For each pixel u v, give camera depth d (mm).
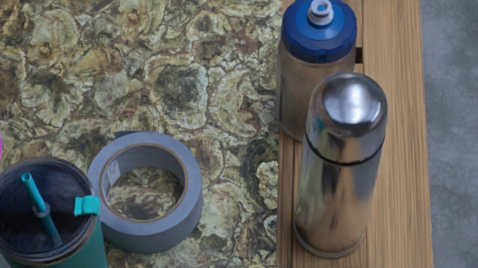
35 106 1099
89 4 1161
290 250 1022
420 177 1059
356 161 843
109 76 1116
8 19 1152
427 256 1018
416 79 1114
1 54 1130
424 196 1049
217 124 1088
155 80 1114
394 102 1101
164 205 1044
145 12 1156
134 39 1139
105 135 1082
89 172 1011
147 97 1104
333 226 949
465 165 2049
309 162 876
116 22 1150
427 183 1056
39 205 814
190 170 1012
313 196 915
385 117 820
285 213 1040
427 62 2163
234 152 1072
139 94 1106
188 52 1131
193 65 1123
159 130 1085
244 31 1143
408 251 1020
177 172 1048
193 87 1109
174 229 991
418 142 1078
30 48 1134
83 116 1093
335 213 925
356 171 858
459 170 2044
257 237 1027
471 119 2099
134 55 1129
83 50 1132
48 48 1134
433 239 1975
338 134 811
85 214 819
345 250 1003
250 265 1013
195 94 1105
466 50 2177
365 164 853
